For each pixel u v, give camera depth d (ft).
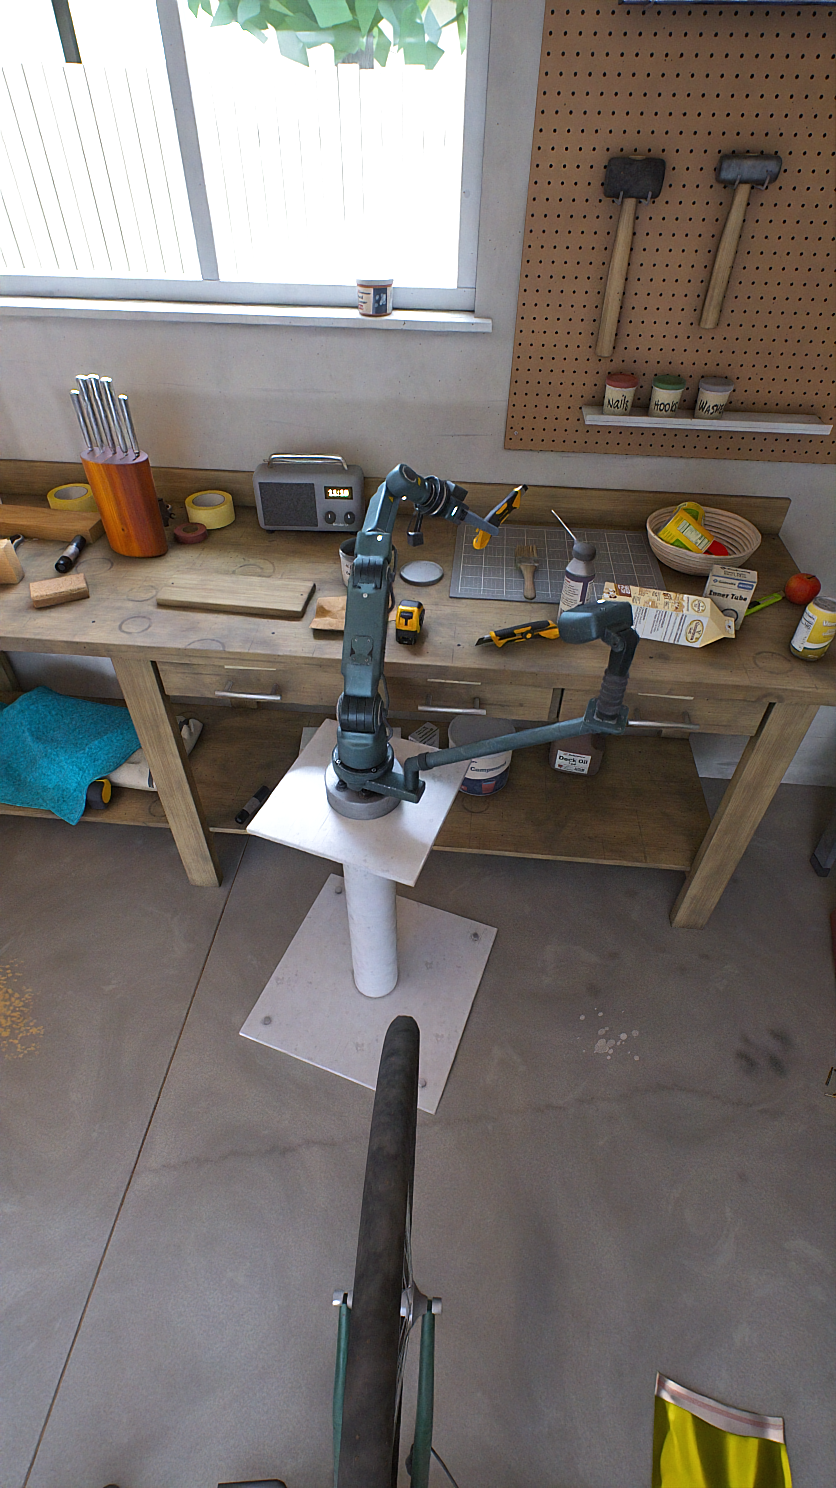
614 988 6.035
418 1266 4.606
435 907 6.609
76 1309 4.428
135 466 4.946
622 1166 5.043
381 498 4.045
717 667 4.492
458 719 6.604
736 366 5.030
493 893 6.730
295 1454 3.970
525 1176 4.991
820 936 6.423
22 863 6.933
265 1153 5.082
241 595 4.948
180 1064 5.535
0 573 5.087
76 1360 4.252
